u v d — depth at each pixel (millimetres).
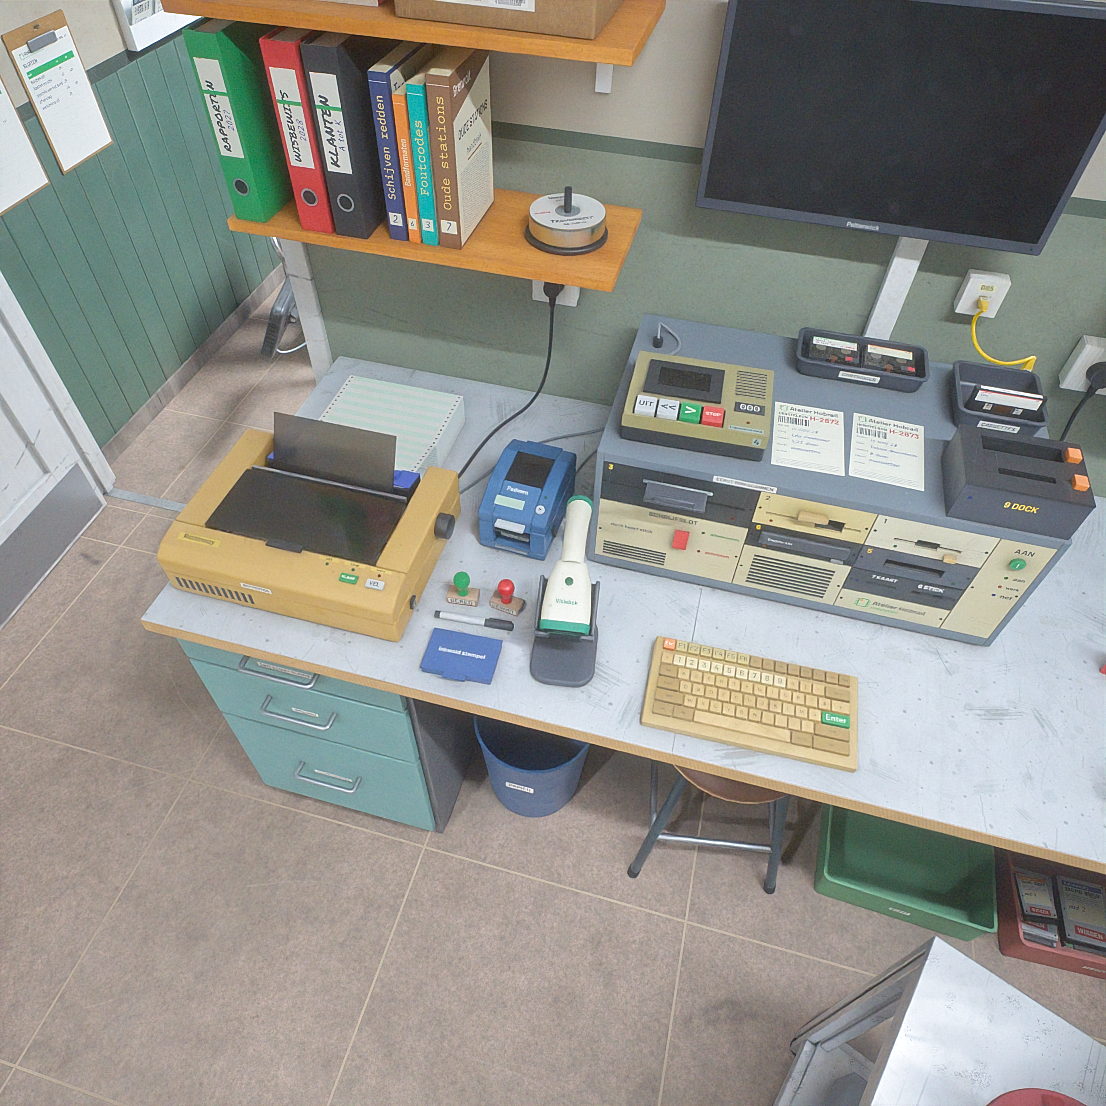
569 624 1088
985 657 1237
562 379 1614
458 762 1766
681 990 1592
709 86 1148
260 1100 1458
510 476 1341
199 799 1831
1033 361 1242
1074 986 1611
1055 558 1074
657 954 1634
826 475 1127
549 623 1090
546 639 1223
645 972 1612
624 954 1633
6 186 1994
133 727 1947
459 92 1062
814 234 1265
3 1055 1496
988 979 982
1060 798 1087
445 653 1202
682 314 1433
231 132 1143
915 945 1656
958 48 965
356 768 1563
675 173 1252
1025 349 1314
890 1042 947
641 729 1142
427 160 1109
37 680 2029
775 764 1111
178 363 2785
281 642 1228
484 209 1265
